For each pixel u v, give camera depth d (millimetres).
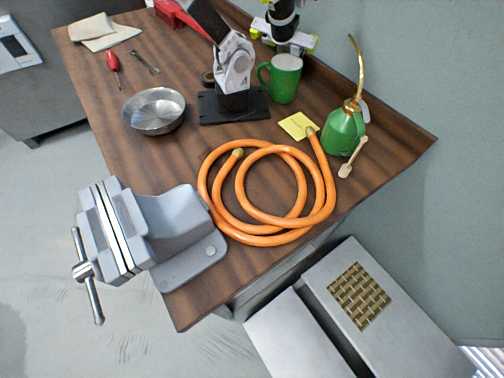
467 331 662
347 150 489
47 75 1389
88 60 703
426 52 433
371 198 734
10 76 1298
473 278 569
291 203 440
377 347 678
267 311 919
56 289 1150
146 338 1044
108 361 997
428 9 402
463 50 389
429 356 669
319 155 487
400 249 731
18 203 1411
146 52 734
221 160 494
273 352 846
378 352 672
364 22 500
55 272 1194
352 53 557
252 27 534
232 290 354
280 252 388
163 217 329
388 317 721
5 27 1107
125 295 1140
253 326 890
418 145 501
